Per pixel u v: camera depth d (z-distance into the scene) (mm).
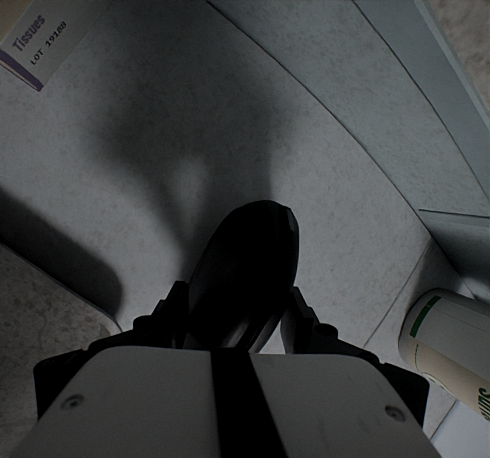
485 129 124
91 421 51
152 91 175
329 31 142
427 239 269
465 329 214
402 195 254
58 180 166
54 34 133
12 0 110
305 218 222
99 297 186
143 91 173
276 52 190
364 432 52
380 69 143
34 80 142
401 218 253
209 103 187
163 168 186
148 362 76
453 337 219
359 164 229
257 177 206
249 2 156
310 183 218
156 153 183
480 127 125
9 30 112
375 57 138
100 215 179
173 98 180
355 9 119
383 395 65
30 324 172
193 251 201
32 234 166
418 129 164
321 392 66
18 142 155
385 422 56
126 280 190
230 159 198
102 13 155
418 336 253
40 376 80
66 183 168
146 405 58
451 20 99
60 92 157
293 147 210
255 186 206
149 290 196
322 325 120
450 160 166
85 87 161
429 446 51
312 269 231
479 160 143
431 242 272
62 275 176
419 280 275
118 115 171
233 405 57
